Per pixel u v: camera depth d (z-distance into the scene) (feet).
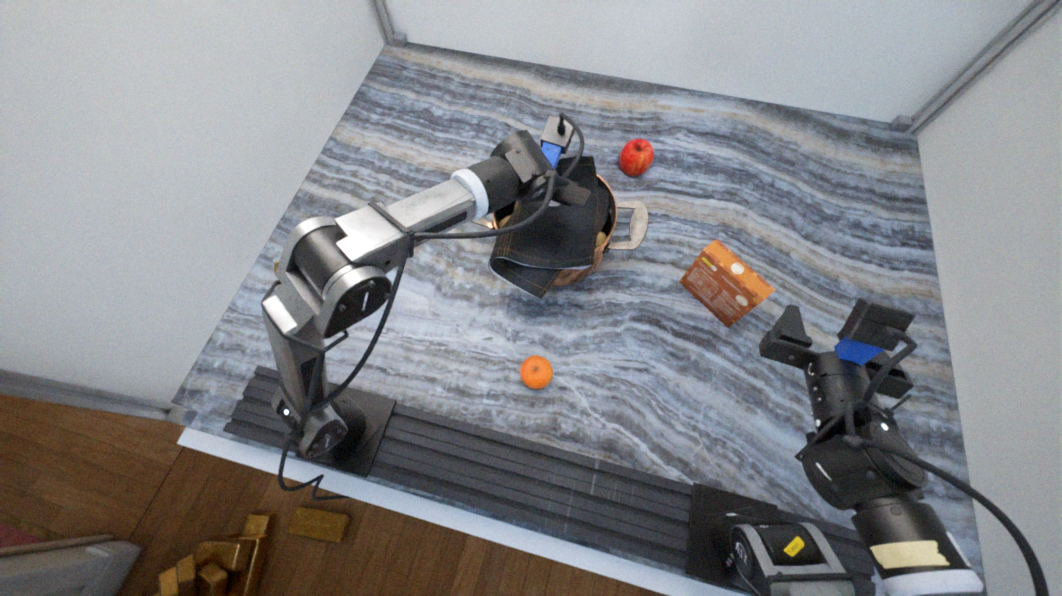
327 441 1.833
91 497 4.876
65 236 1.789
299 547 4.641
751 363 2.527
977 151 2.676
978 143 2.683
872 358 1.510
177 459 5.035
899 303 2.673
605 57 3.421
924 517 1.041
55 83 1.643
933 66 2.870
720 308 2.561
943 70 2.876
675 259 2.825
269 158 2.774
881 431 1.186
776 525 1.684
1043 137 2.288
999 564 2.019
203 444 2.387
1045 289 2.103
